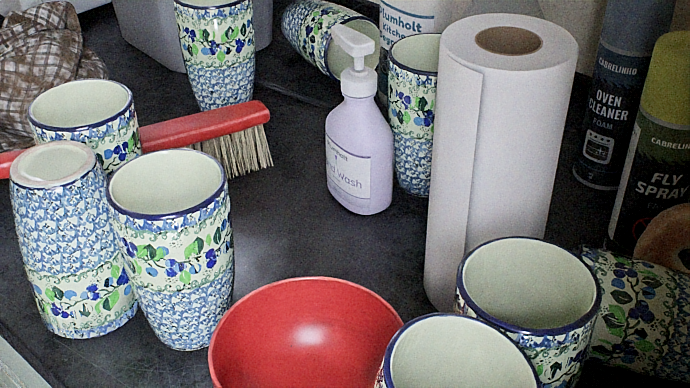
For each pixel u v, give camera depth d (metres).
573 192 0.749
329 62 0.966
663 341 0.517
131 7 0.961
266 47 1.013
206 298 0.551
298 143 0.825
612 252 0.553
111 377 0.570
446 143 0.531
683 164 0.588
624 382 0.561
